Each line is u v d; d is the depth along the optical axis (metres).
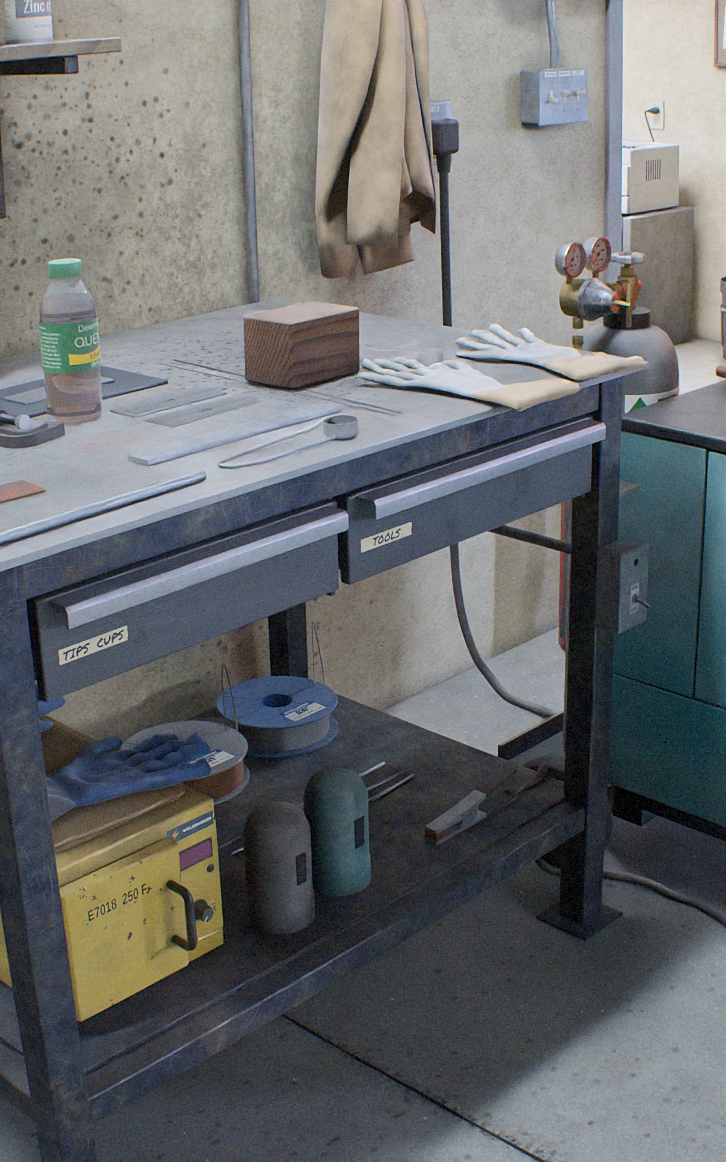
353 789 2.128
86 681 1.623
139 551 1.635
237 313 2.566
